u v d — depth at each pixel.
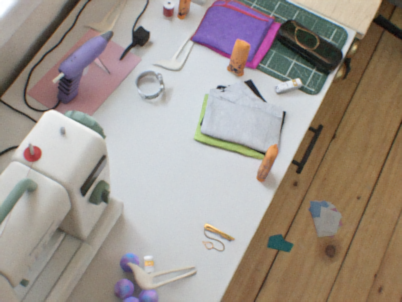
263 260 2.042
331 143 2.271
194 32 1.476
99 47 1.298
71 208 1.026
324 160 2.236
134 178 1.291
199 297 1.196
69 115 1.040
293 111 1.409
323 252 2.078
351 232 2.122
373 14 1.586
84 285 1.181
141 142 1.330
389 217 2.164
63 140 0.995
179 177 1.304
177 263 1.221
